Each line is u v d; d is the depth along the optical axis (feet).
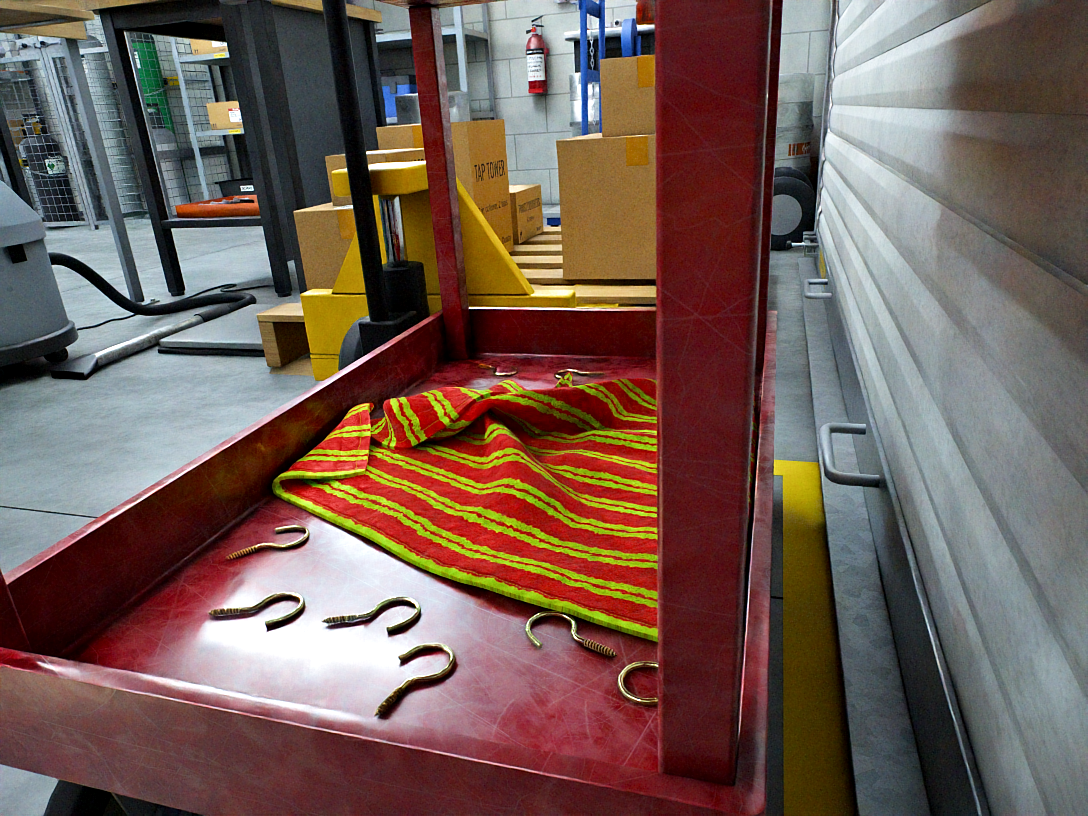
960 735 1.531
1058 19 1.325
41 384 5.445
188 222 7.840
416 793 1.069
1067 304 1.174
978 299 1.631
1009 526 1.351
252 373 5.380
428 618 1.663
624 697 1.402
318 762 1.107
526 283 4.277
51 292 5.694
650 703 1.371
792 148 10.311
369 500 2.157
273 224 7.571
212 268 9.889
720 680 0.891
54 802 1.505
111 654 1.614
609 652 1.503
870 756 1.858
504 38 13.804
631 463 2.272
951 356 1.849
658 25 0.653
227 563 1.931
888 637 2.262
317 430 2.504
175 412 4.703
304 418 2.430
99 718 1.230
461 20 12.551
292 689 1.477
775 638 2.372
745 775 0.956
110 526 1.725
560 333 3.380
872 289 3.449
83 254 11.985
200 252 11.376
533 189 7.726
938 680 1.707
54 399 5.099
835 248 5.711
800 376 4.618
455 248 3.276
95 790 1.516
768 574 1.362
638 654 1.511
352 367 2.710
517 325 3.426
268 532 2.069
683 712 0.925
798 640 2.354
